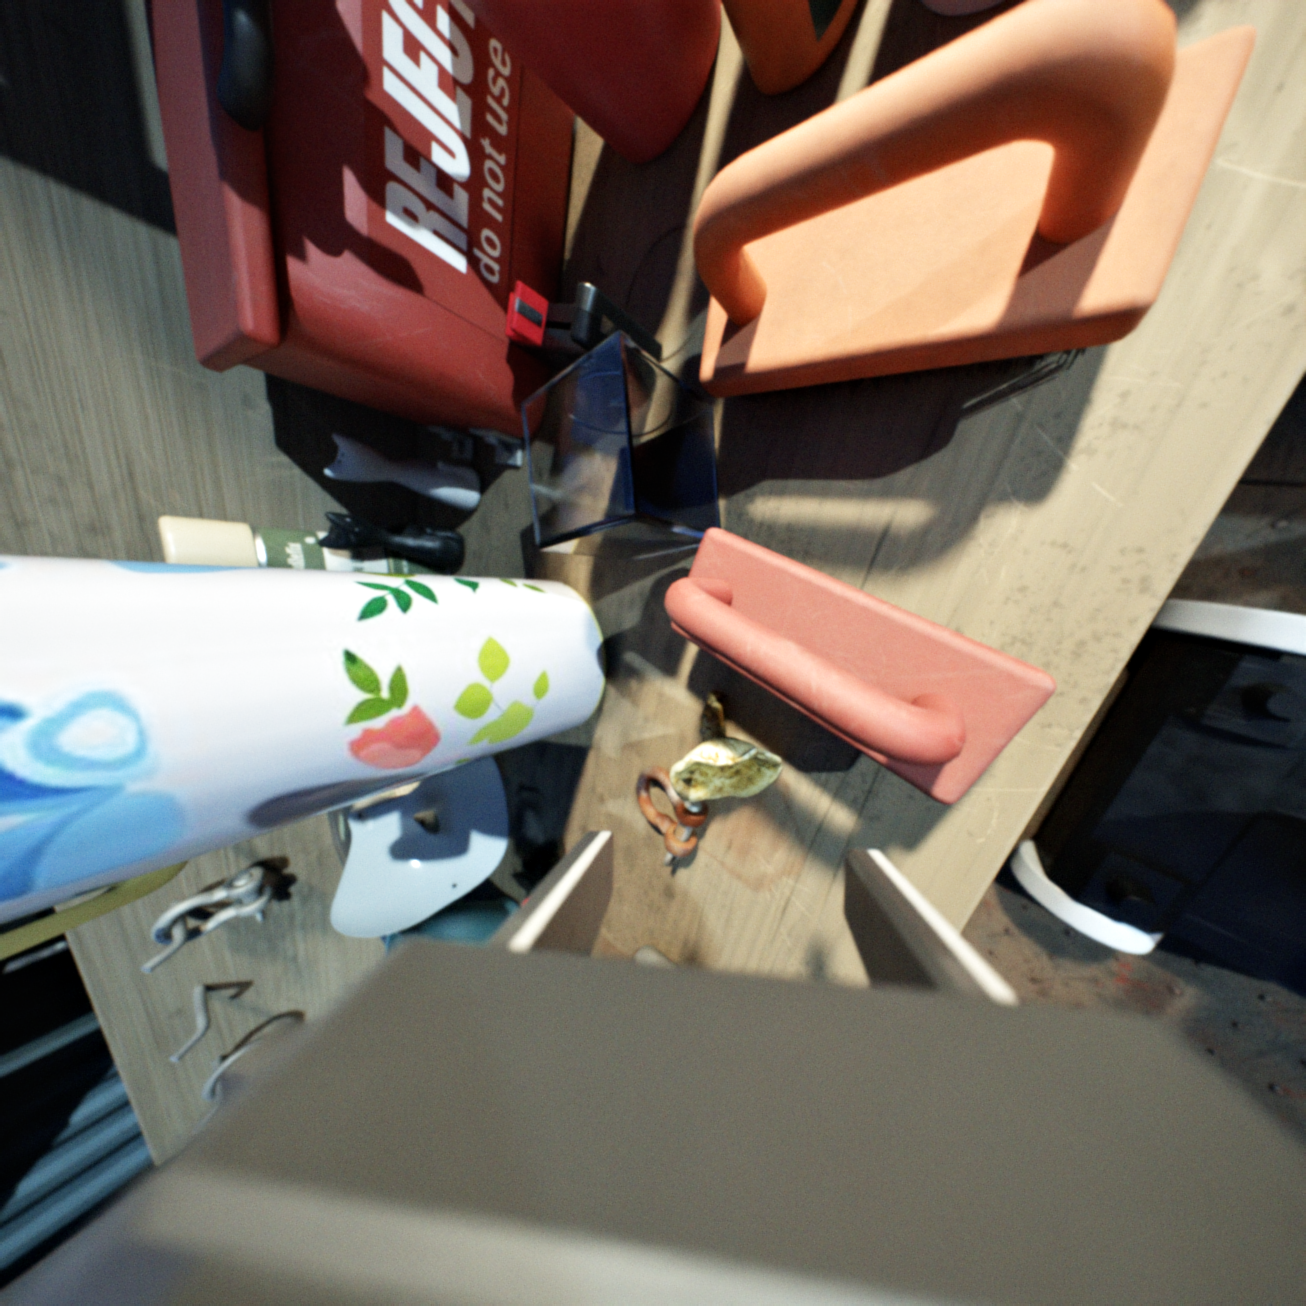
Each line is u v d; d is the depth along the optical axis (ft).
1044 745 0.489
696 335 0.712
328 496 1.335
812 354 0.478
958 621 0.527
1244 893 1.807
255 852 1.525
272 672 0.486
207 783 0.448
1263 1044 2.178
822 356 0.473
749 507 0.690
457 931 1.200
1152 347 0.400
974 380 0.487
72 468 0.952
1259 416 0.367
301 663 0.509
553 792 1.194
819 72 0.547
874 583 0.584
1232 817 1.757
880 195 0.418
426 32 0.612
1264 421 0.366
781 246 0.485
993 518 0.492
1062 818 2.292
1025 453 0.467
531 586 0.897
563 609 0.892
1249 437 0.372
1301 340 0.349
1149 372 0.403
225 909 1.423
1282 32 0.337
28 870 0.373
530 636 0.790
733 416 0.688
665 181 0.712
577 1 0.501
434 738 0.654
